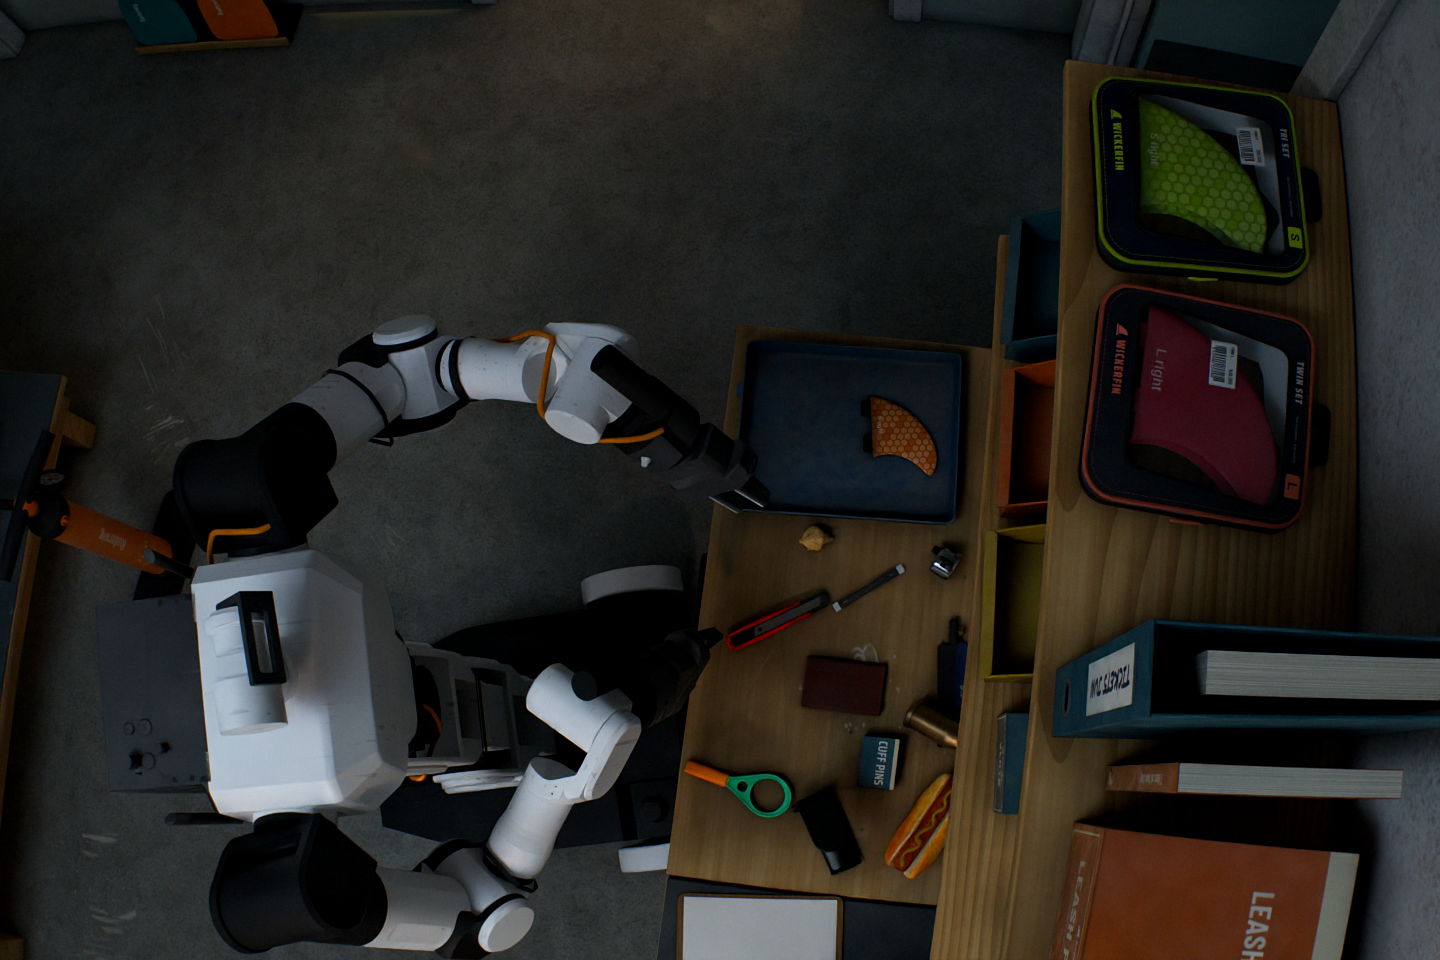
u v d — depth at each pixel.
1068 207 0.979
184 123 2.986
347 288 2.817
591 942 2.436
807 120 2.801
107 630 1.189
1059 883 0.863
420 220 2.838
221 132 2.964
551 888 2.469
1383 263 0.877
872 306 2.683
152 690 1.171
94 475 2.781
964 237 2.700
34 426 2.520
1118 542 0.915
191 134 2.975
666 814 2.272
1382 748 0.795
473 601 2.620
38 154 3.029
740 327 1.852
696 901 1.667
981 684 1.273
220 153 2.949
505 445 2.691
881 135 2.775
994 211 2.708
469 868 1.374
